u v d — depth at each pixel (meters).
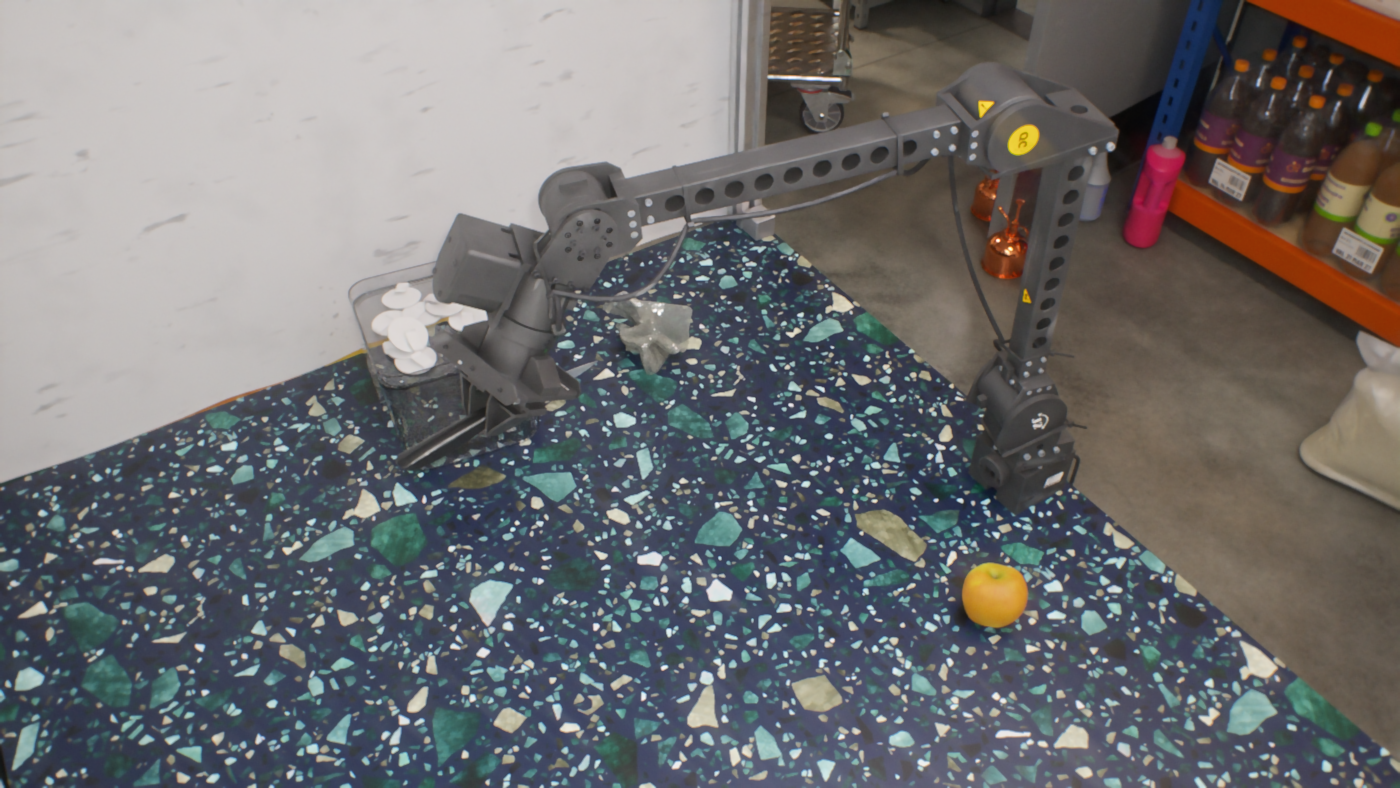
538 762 1.149
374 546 1.352
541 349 1.020
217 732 1.173
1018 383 1.272
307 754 1.155
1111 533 1.366
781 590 1.305
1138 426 2.511
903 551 1.346
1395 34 2.351
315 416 1.512
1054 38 2.635
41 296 1.310
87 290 1.337
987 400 1.321
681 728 1.176
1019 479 1.351
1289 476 2.402
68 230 1.284
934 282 2.888
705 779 1.135
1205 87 3.293
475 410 1.063
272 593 1.301
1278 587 2.191
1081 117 1.013
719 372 1.576
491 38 1.434
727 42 1.646
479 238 0.957
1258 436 2.489
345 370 1.579
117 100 1.237
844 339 1.627
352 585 1.310
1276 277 2.904
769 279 1.729
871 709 1.193
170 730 1.175
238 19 1.253
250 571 1.324
